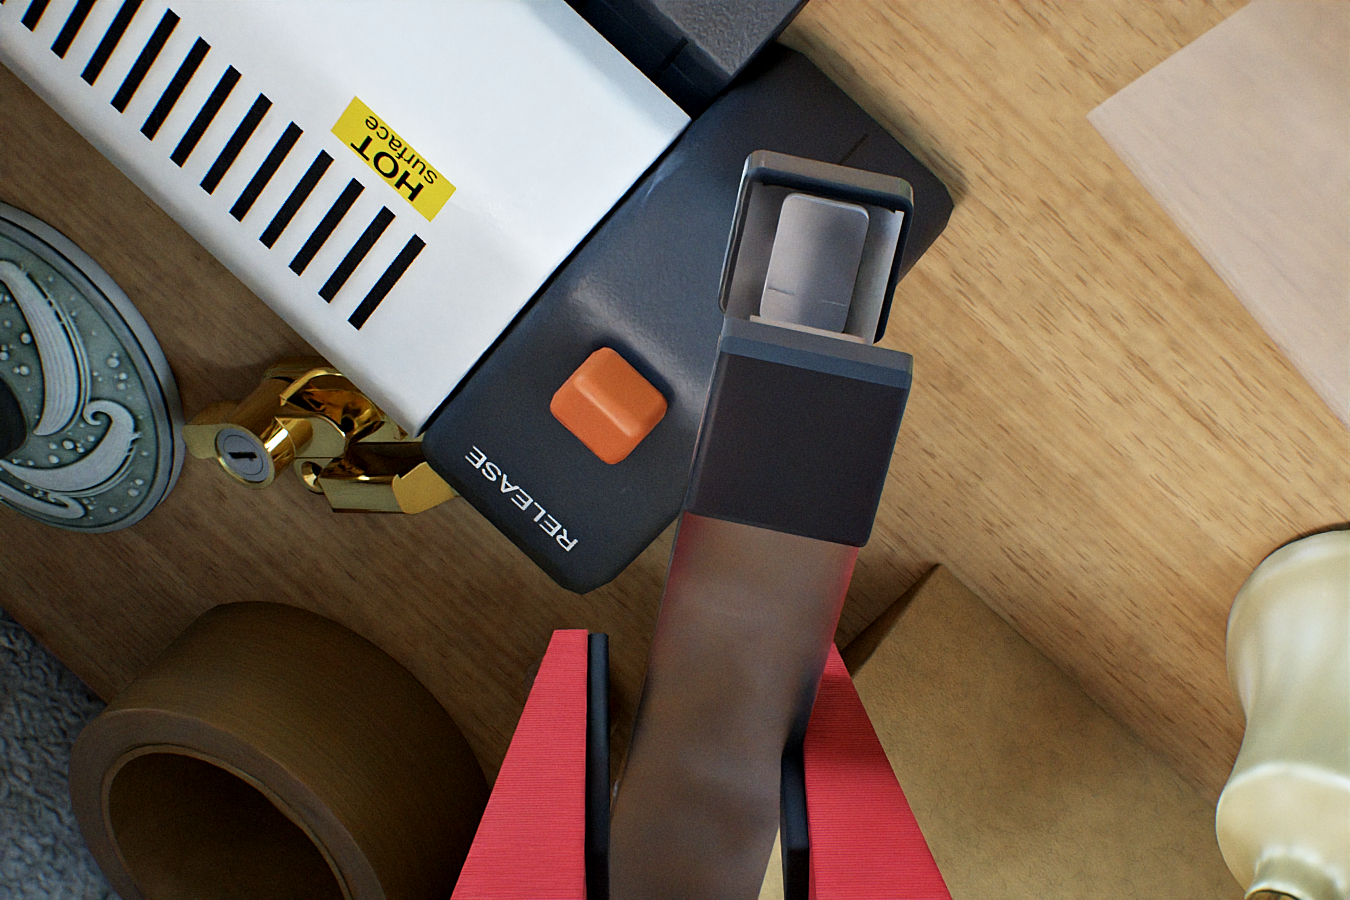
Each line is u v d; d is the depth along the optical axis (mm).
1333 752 589
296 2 586
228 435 740
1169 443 630
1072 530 657
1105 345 624
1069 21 585
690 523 271
